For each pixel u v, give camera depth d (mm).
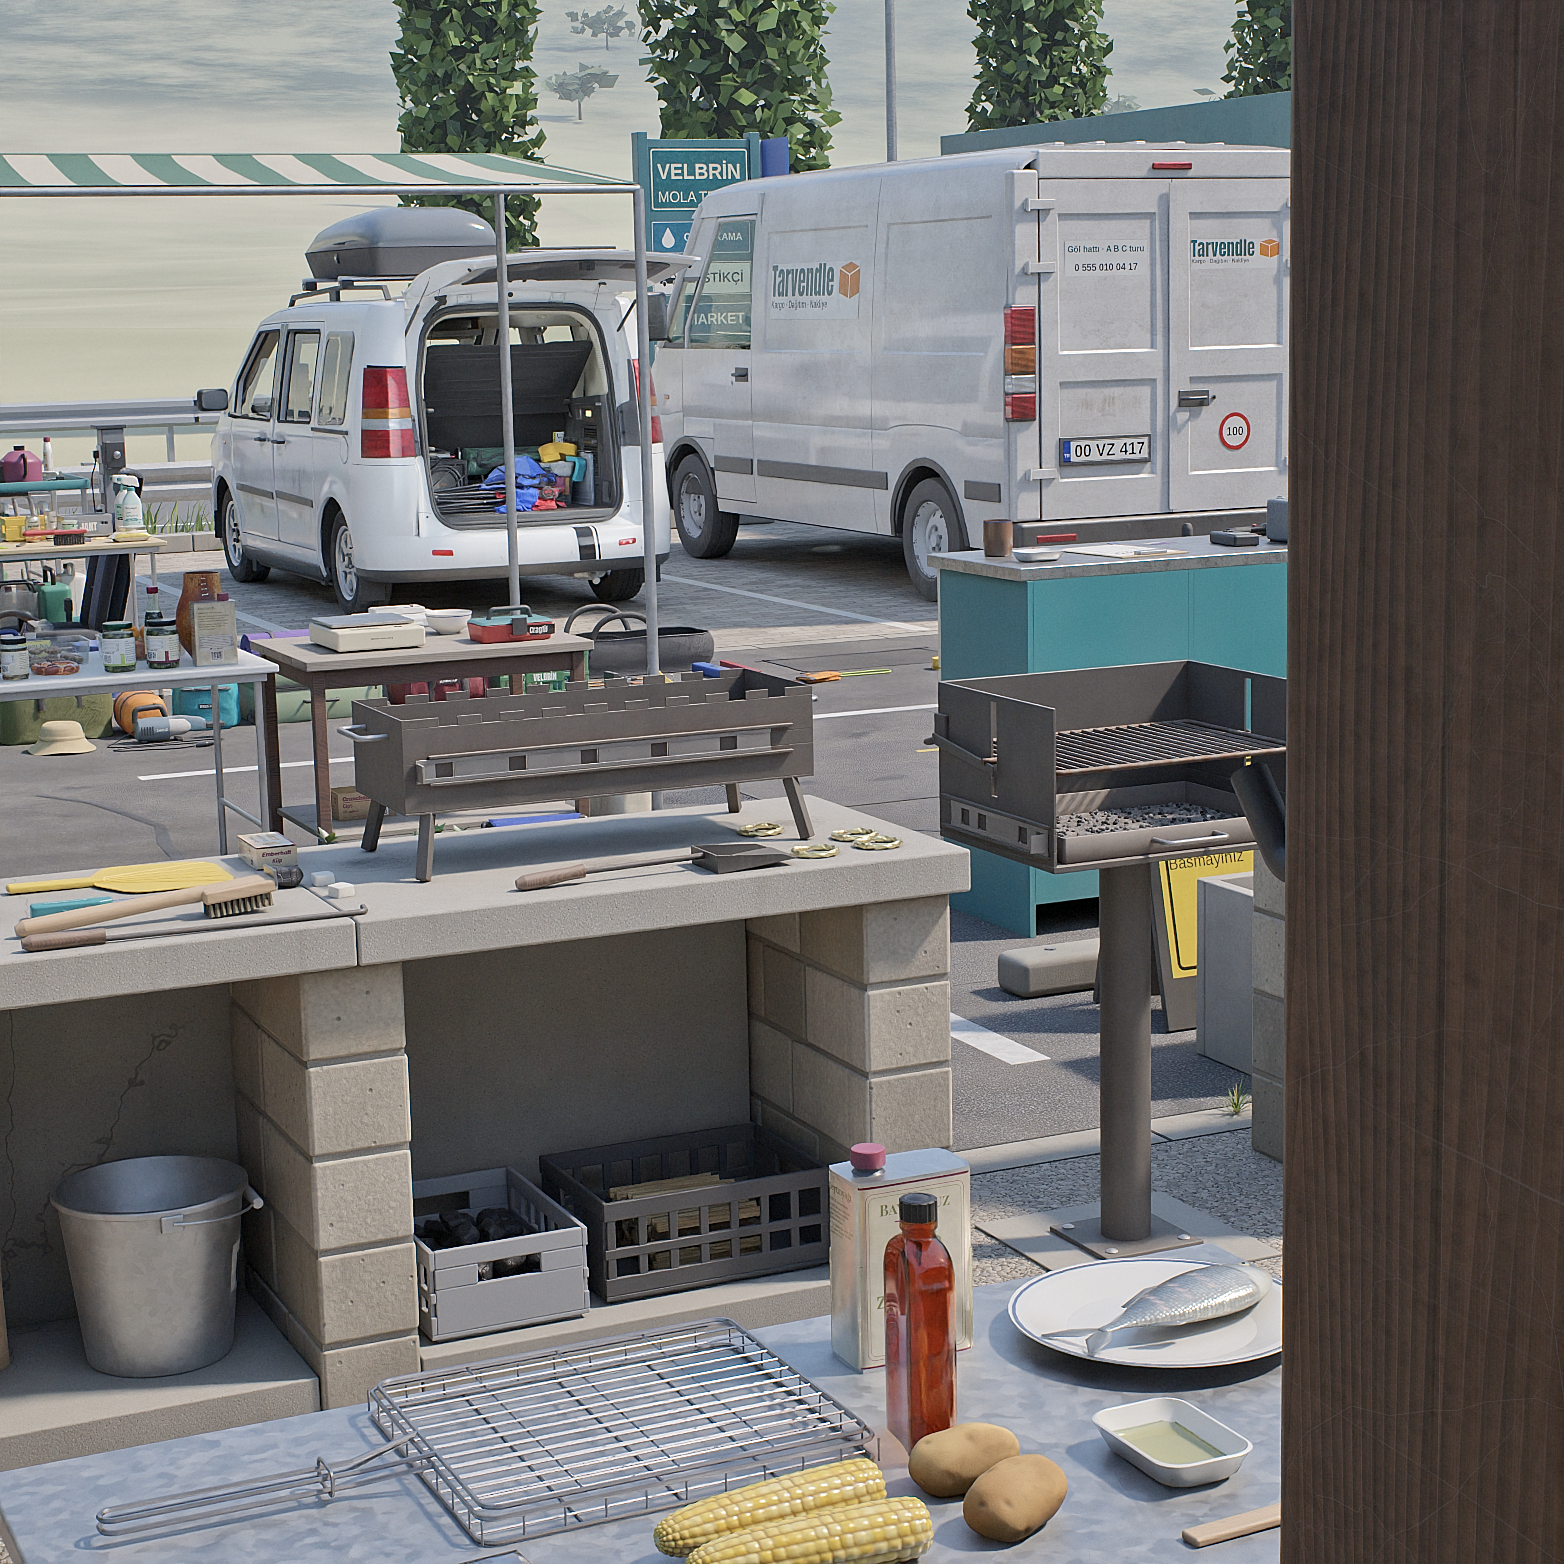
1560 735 465
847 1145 4622
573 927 4241
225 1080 4549
